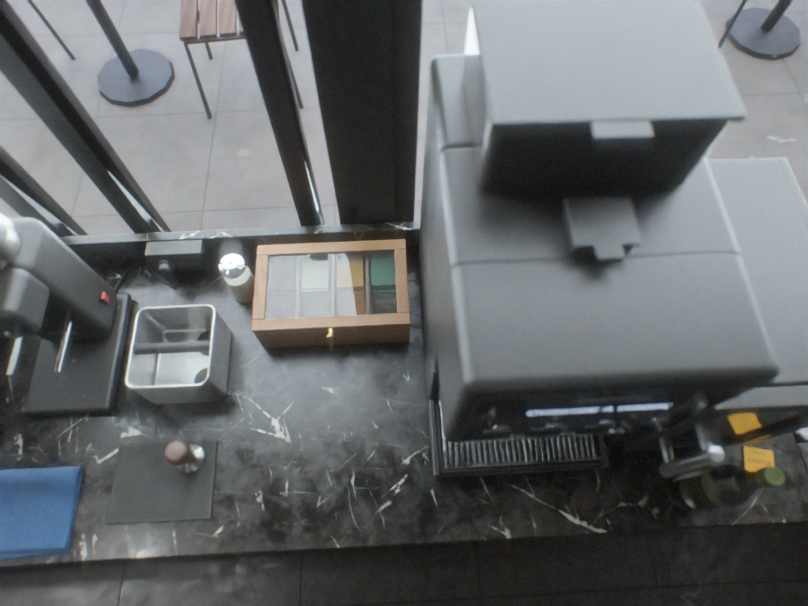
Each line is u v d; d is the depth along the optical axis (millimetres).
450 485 1062
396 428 1108
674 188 653
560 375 553
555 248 616
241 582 1805
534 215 635
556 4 613
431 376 988
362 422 1113
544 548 1856
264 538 1019
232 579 1809
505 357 561
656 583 1813
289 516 1036
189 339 1181
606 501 1051
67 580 1805
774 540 1872
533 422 684
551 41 587
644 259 611
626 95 554
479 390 551
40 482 1035
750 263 817
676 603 1788
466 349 566
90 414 1115
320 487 1058
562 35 591
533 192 649
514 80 562
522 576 1819
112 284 1242
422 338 1191
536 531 1027
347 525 1030
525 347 565
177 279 1248
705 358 562
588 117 541
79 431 1100
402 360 1169
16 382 1143
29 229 909
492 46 583
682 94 556
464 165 665
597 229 594
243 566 1826
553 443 1038
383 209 1147
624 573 1825
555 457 1027
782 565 1839
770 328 772
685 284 598
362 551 1848
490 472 1053
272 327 1089
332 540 1018
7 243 863
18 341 1024
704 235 625
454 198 644
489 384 551
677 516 1040
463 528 1029
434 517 1037
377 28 749
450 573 1822
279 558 1837
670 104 550
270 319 1096
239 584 1803
